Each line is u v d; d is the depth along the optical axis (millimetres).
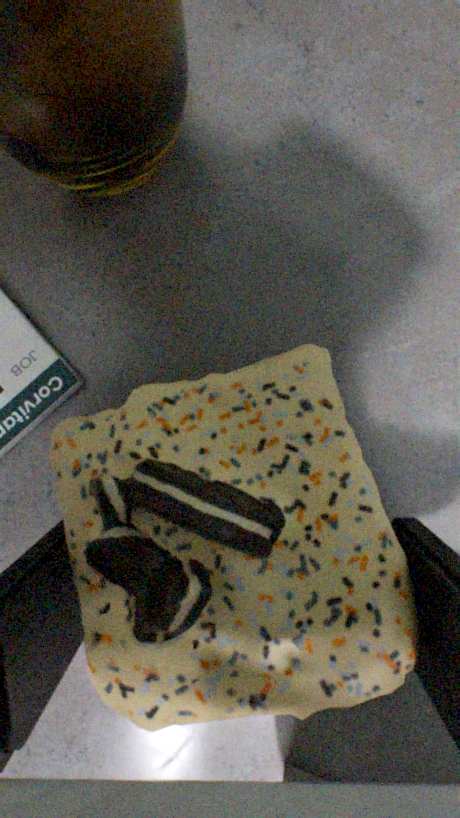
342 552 74
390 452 117
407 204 131
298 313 127
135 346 128
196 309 129
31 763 108
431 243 128
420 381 120
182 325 128
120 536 72
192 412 82
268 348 125
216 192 137
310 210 133
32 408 121
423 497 114
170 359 126
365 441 118
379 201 132
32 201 141
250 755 105
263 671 71
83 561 77
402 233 129
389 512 114
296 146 138
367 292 126
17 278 135
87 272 134
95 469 78
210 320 128
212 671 71
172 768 105
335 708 106
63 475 80
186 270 132
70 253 136
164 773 105
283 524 75
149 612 67
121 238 136
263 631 71
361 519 75
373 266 128
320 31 146
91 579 76
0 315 128
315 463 78
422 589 75
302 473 78
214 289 130
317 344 124
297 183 135
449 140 134
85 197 140
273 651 70
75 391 127
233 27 149
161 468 73
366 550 74
